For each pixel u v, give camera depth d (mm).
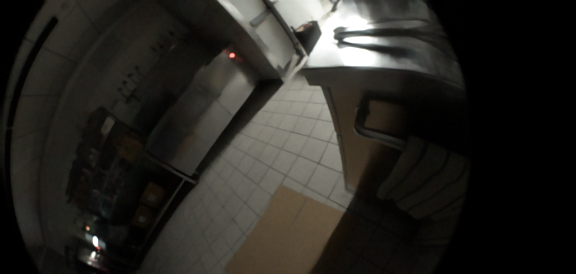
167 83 1978
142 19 1401
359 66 121
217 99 1767
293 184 1012
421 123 83
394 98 111
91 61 1160
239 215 1175
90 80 1264
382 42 98
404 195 143
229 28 1447
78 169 1343
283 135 1362
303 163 1050
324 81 189
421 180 85
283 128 1413
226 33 1564
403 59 68
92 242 1554
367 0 157
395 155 173
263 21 1434
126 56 1495
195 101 1629
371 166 273
